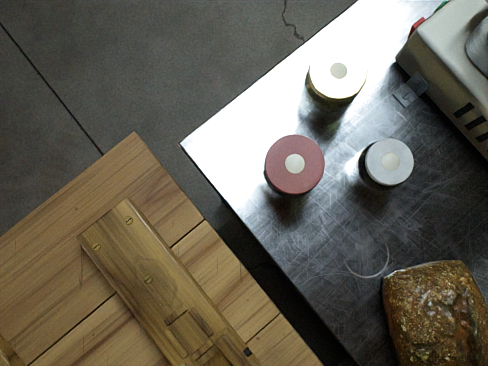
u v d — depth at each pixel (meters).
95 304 0.662
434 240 0.739
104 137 1.581
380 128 0.766
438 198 0.749
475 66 0.652
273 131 0.764
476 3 0.667
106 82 1.611
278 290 1.506
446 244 0.738
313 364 0.651
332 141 0.762
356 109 0.771
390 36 0.791
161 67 1.621
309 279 0.728
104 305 0.662
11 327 0.657
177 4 1.657
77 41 1.634
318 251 0.735
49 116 1.591
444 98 0.717
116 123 1.589
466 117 0.702
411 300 0.656
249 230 0.740
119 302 0.663
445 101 0.720
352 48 0.643
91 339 0.655
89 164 1.566
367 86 0.777
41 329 0.656
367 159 0.646
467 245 0.738
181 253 0.674
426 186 0.752
